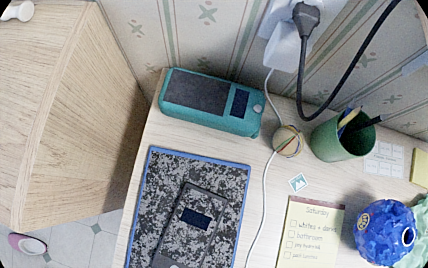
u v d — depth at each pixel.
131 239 0.373
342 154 0.355
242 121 0.375
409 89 0.310
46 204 0.282
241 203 0.396
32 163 0.243
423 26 0.135
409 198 0.433
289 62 0.280
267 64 0.297
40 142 0.250
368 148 0.355
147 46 0.389
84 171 0.385
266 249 0.397
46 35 0.274
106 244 1.050
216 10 0.273
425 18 0.129
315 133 0.420
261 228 0.400
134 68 0.485
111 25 0.343
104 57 0.362
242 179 0.404
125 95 0.500
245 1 0.248
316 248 0.397
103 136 0.436
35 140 0.248
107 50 0.365
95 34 0.313
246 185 0.403
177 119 0.429
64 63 0.268
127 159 0.619
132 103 0.558
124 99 0.500
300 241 0.398
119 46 0.405
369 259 0.342
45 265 0.998
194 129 0.428
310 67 0.342
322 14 0.230
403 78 0.291
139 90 0.586
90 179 0.415
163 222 0.382
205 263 0.374
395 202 0.348
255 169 0.422
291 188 0.420
